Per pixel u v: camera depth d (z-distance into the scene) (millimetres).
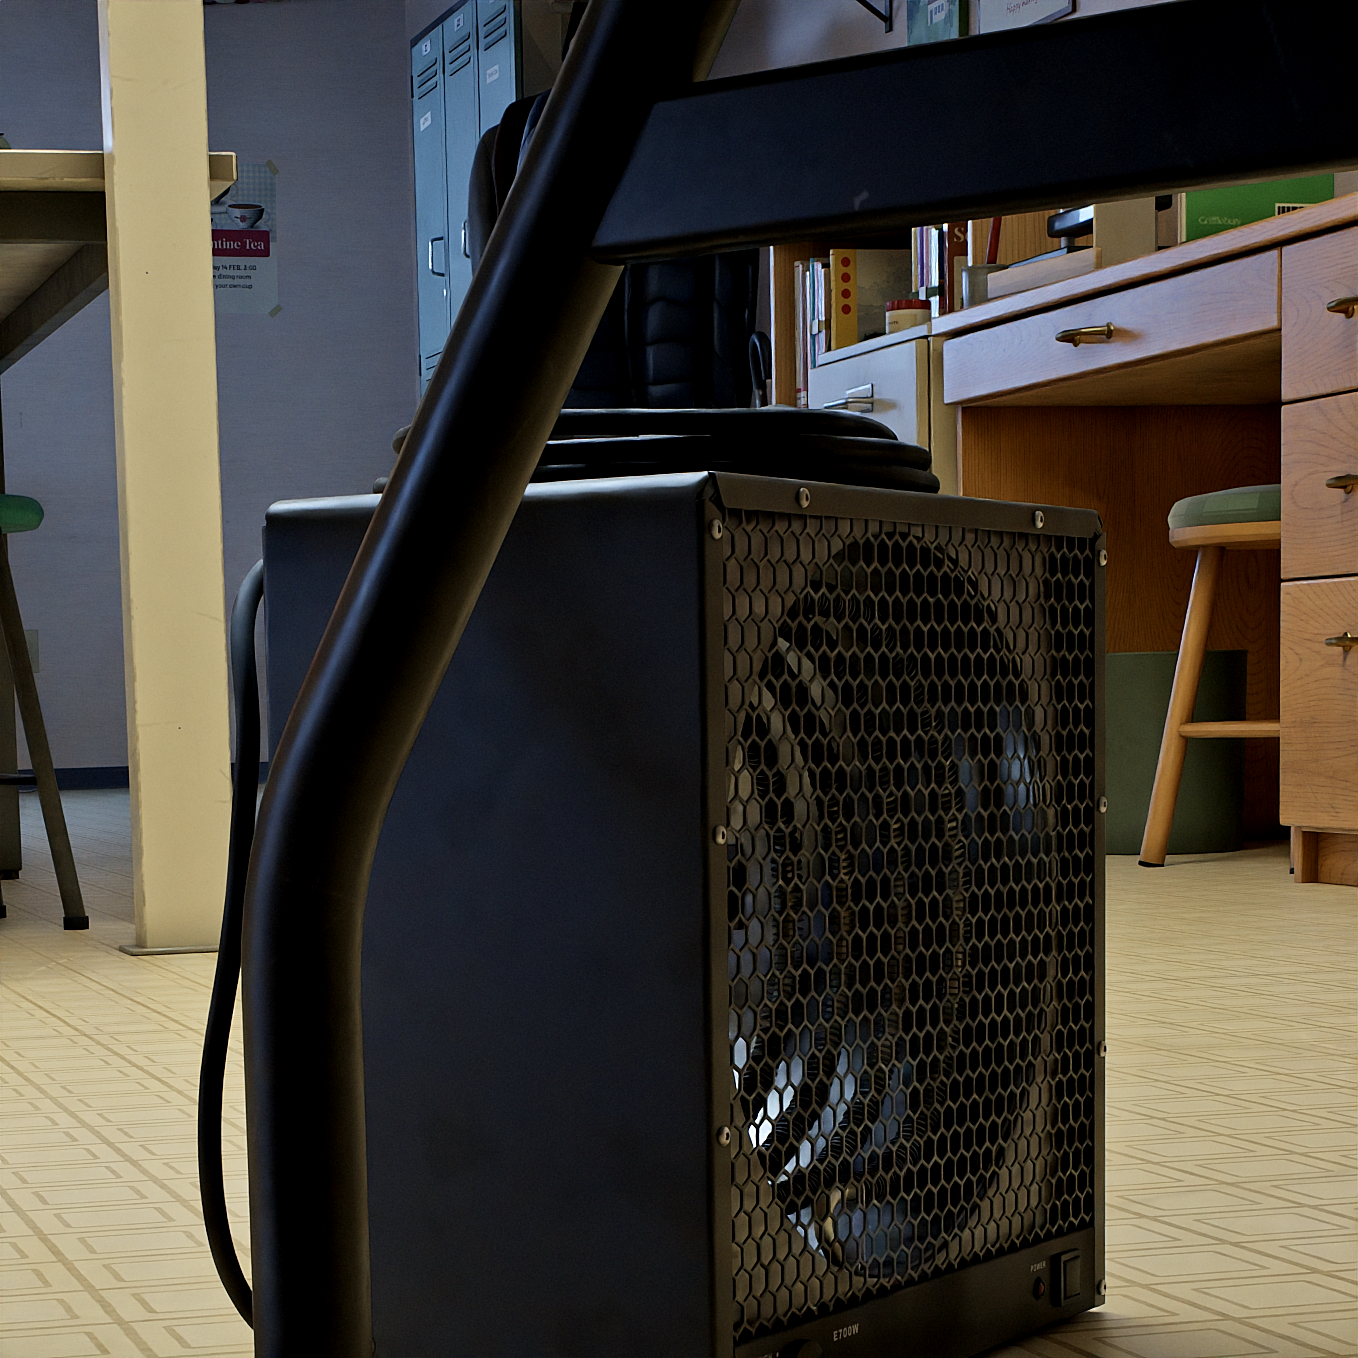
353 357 9866
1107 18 634
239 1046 2355
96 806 8125
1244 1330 1234
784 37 6836
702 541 995
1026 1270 1213
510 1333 1063
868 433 1114
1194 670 4211
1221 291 3899
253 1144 803
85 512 9733
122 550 3229
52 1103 2047
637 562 1007
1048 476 4733
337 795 778
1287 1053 2130
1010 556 1174
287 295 9798
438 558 750
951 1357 1164
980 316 4535
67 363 9670
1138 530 4776
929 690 1208
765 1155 1047
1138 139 632
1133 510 4770
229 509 9833
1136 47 630
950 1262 1164
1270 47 613
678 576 1000
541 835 1036
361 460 9909
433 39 7936
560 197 712
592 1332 1047
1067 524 1211
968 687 1224
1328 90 607
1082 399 4622
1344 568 3668
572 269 719
